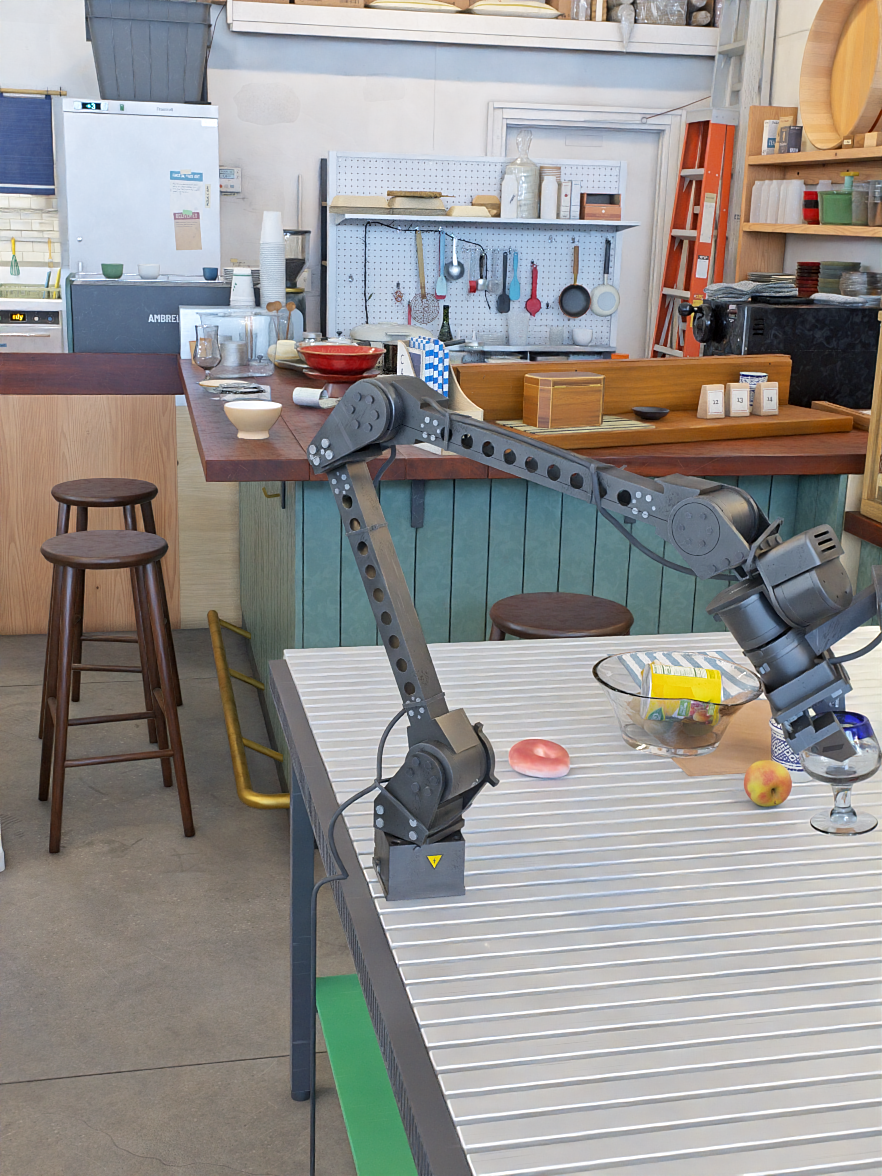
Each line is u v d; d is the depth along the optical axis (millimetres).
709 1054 1288
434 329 6033
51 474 5210
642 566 3601
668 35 7381
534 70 7473
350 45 7253
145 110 6395
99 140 6385
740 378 3774
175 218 6538
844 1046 1307
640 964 1448
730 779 1924
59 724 3513
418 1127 1180
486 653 2434
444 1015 1337
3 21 6902
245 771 3558
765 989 1400
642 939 1487
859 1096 1234
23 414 5134
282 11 6969
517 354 6046
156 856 3566
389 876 1545
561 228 6030
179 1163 2437
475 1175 1120
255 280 5332
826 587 1203
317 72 7255
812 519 3555
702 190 7106
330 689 2234
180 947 3136
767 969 1439
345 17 7036
